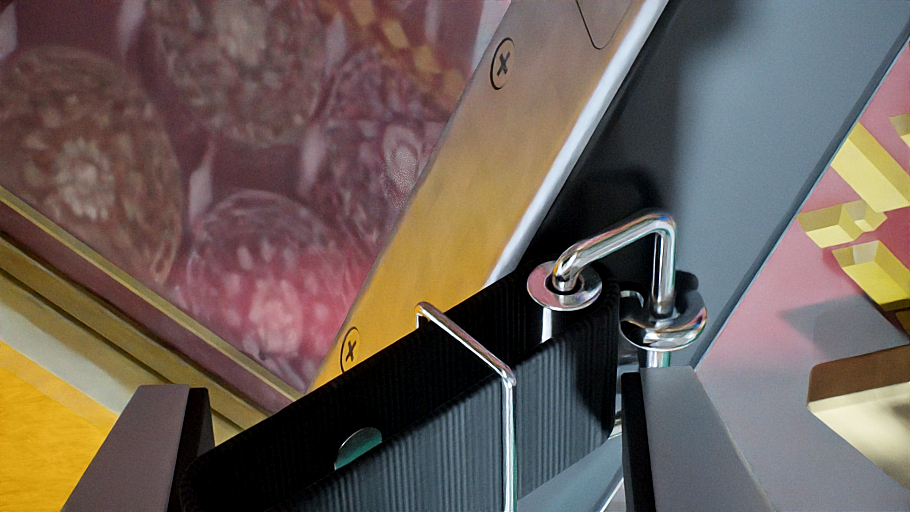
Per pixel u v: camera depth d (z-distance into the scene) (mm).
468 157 249
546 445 231
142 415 232
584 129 226
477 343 220
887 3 220
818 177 235
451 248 248
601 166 228
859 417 404
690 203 234
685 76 222
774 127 229
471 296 228
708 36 219
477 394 218
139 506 218
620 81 222
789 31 221
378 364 222
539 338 229
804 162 233
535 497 260
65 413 888
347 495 212
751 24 219
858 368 402
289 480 222
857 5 220
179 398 234
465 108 252
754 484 216
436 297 249
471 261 243
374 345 263
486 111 247
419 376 227
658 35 218
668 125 226
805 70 224
